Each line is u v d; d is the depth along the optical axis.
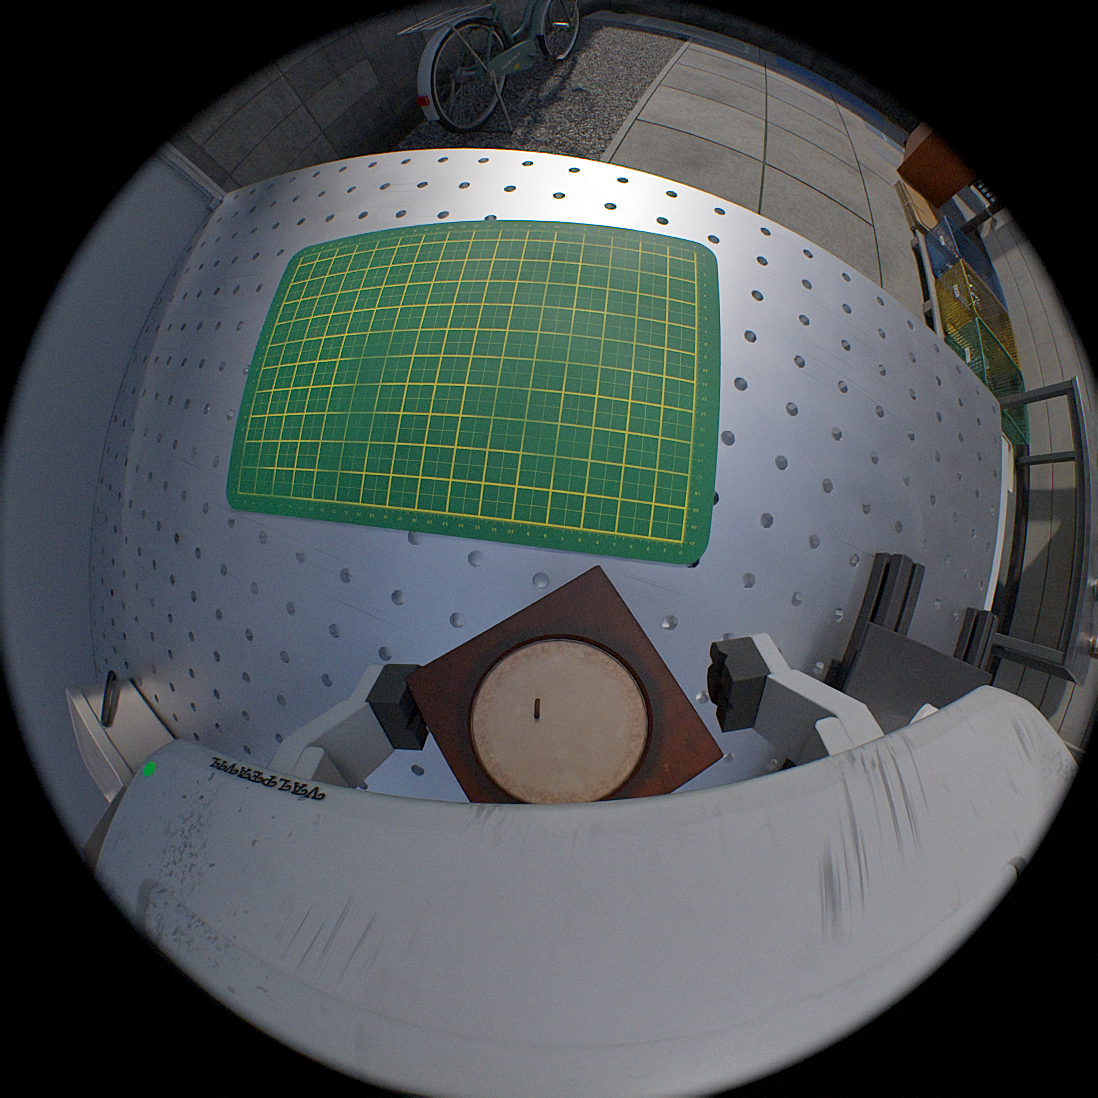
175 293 0.303
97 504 0.324
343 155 0.822
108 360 0.261
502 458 0.300
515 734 0.083
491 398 0.298
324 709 0.319
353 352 0.299
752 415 0.294
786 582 0.300
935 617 0.296
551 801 0.077
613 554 0.301
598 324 0.292
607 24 0.868
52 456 0.197
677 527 0.298
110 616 0.332
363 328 0.297
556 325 0.293
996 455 0.280
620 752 0.080
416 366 0.298
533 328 0.294
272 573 0.314
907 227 0.944
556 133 1.004
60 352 0.142
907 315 0.278
